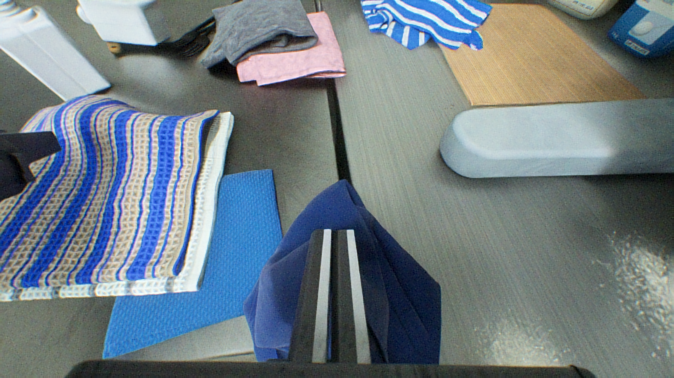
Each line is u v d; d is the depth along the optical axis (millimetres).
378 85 367
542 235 244
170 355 183
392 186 270
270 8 359
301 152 293
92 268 201
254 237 228
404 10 463
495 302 210
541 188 275
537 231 246
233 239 227
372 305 129
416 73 387
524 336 197
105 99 289
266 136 305
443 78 382
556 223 252
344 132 313
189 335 190
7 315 194
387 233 221
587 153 230
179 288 197
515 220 252
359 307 63
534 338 196
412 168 285
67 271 201
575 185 279
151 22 378
